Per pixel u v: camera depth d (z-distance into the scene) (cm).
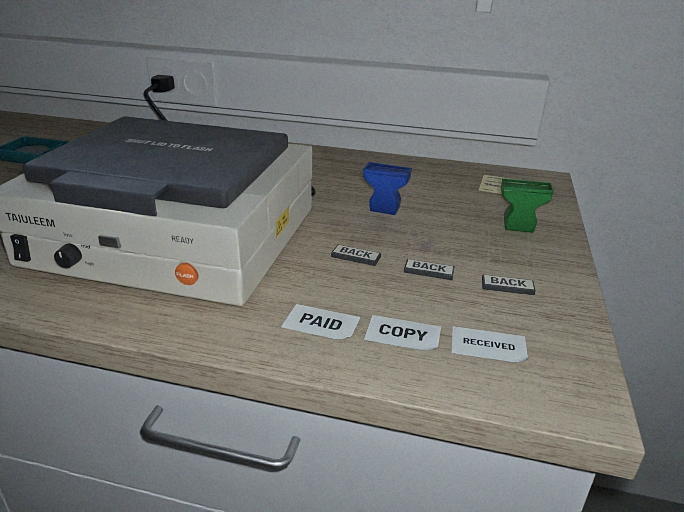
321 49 100.3
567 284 67.8
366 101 98.1
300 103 101.3
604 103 93.0
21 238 62.9
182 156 66.1
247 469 63.7
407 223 80.8
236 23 101.9
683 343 110.4
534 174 98.5
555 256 73.6
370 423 52.2
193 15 103.1
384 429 55.1
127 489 72.0
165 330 58.3
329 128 107.2
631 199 99.5
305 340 57.4
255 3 99.3
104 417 65.7
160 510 72.4
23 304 61.6
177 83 104.3
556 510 54.6
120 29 108.0
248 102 103.7
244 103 104.0
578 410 49.9
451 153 103.6
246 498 66.4
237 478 65.0
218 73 102.4
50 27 111.5
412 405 49.9
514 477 53.8
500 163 102.2
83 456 70.8
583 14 87.6
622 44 88.2
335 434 57.2
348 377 52.8
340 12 96.4
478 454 53.6
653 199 98.5
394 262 71.3
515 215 78.2
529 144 94.7
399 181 80.0
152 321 59.5
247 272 60.2
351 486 60.5
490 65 94.5
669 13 84.7
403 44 96.4
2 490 80.3
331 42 99.3
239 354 55.3
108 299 62.8
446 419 49.6
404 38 95.9
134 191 57.1
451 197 89.1
